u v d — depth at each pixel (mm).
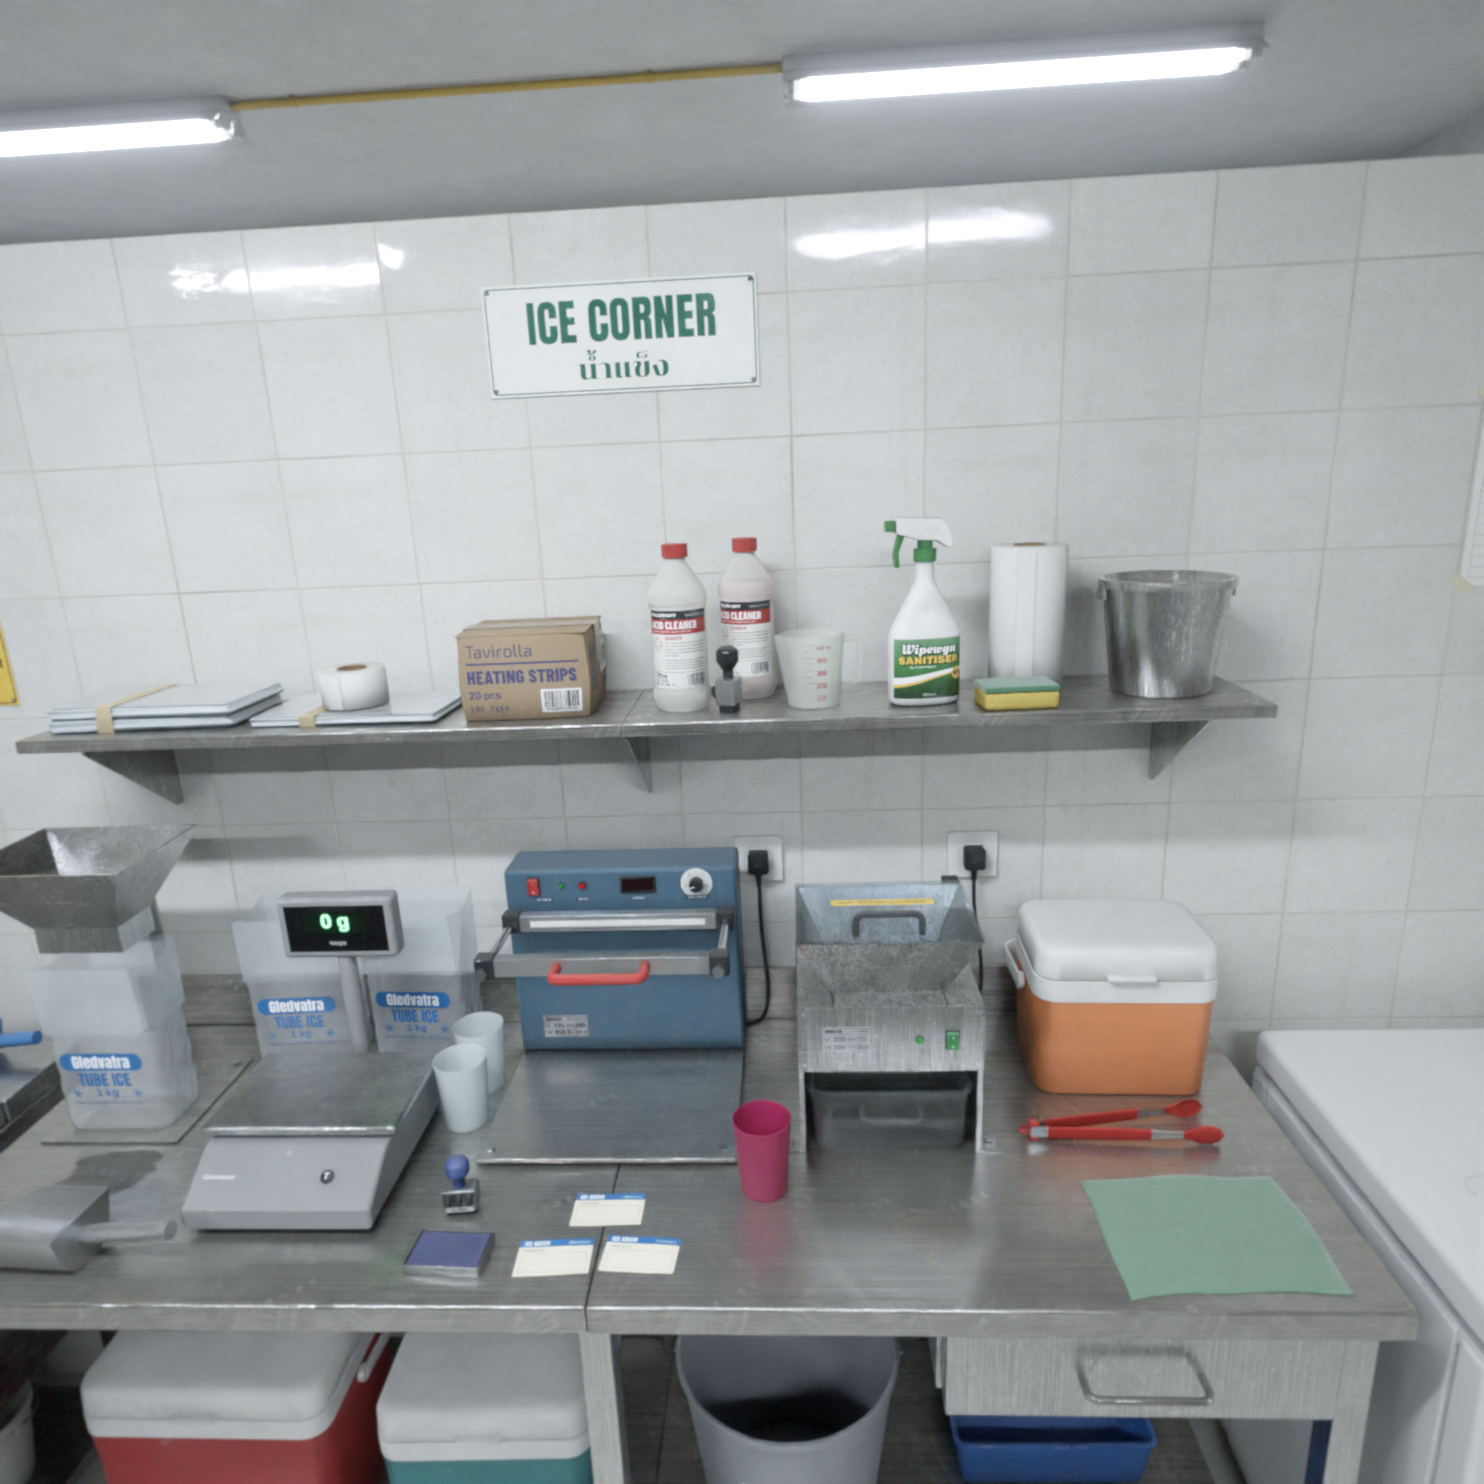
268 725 1510
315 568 1651
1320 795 1666
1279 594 1582
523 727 1446
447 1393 1529
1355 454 1520
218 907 1830
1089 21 2490
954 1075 1513
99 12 2218
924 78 2606
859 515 1582
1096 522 1566
